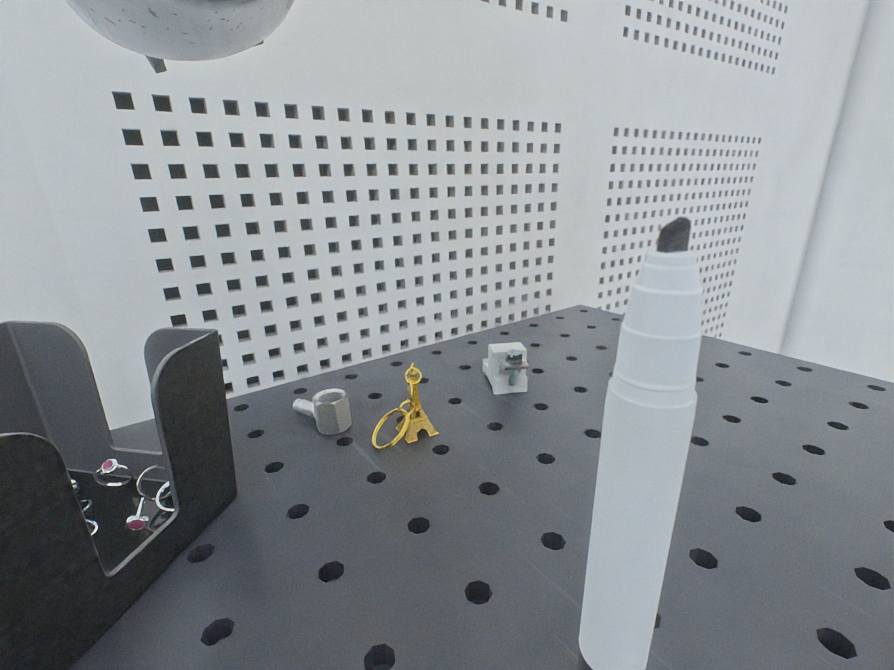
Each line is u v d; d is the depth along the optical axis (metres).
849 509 0.243
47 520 0.157
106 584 0.183
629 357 0.095
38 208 0.319
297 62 0.387
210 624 0.189
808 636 0.177
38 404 0.276
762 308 1.146
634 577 0.109
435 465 0.290
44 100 0.305
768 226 1.031
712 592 0.197
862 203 1.096
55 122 0.311
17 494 0.147
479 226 0.550
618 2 0.580
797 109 0.954
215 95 0.360
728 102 0.793
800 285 1.238
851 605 0.189
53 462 0.157
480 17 0.474
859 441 0.304
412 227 0.496
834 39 0.963
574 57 0.563
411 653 0.175
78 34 0.306
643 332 0.092
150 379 0.253
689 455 0.293
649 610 0.114
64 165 0.320
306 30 0.384
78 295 0.345
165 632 0.185
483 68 0.493
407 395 0.315
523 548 0.223
